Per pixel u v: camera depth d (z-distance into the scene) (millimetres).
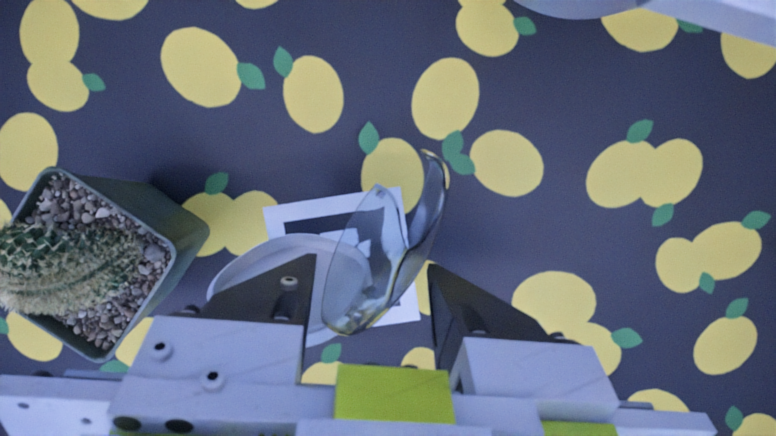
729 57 296
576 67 299
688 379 326
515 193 310
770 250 313
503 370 135
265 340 131
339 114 305
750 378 326
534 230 313
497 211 312
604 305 320
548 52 297
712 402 329
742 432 331
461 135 305
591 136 304
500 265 317
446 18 295
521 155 307
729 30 107
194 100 305
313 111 305
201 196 313
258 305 149
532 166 308
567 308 321
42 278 204
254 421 112
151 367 120
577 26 295
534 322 162
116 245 233
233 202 314
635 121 303
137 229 241
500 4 294
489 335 149
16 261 208
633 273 317
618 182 308
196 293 323
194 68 302
